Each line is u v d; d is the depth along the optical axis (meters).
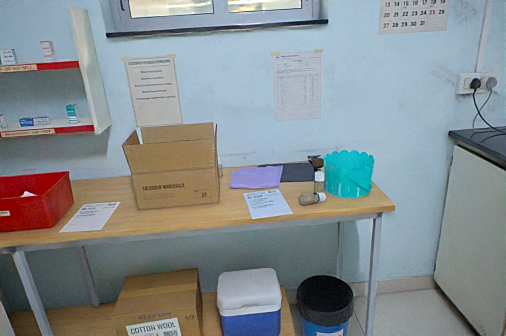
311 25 1.487
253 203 1.304
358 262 1.957
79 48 1.295
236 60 1.513
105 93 1.519
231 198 1.355
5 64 1.344
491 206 1.482
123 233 1.190
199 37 1.467
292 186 1.424
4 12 1.377
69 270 1.826
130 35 1.424
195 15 1.550
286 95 1.585
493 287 1.511
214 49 1.489
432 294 2.020
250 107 1.592
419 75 1.601
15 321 1.769
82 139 1.583
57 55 1.449
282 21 1.584
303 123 1.639
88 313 1.790
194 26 1.562
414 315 1.886
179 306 1.489
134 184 1.268
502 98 1.673
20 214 1.186
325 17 1.510
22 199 1.164
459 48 1.571
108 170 1.646
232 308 1.500
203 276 1.907
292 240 1.869
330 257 1.930
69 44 1.437
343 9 1.473
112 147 1.608
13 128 1.415
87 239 1.221
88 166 1.631
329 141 1.682
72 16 1.255
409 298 2.002
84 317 1.766
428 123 1.689
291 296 1.994
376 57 1.556
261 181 1.441
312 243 1.887
